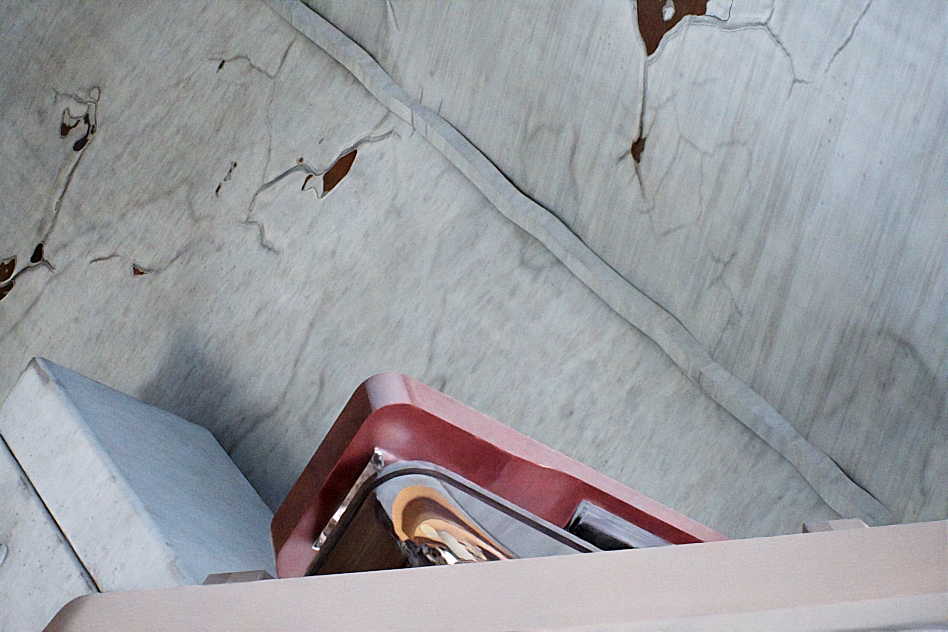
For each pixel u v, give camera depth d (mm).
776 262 638
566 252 715
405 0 807
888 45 601
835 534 232
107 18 971
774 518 626
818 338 623
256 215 844
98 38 970
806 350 627
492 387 724
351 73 835
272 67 871
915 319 591
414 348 756
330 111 835
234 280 840
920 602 211
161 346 857
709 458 651
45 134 972
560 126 727
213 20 912
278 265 824
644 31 691
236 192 858
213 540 709
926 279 588
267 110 863
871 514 599
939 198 584
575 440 690
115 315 886
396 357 761
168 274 871
